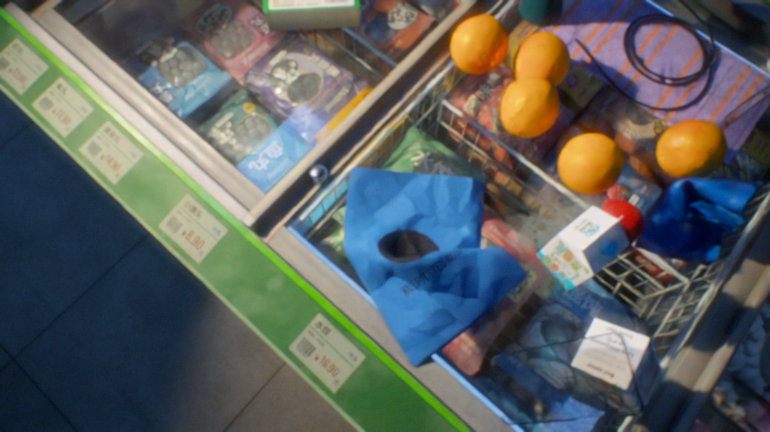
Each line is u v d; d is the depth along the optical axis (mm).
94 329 1405
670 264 885
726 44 828
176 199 651
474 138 962
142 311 1424
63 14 845
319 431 1329
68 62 735
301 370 591
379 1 1000
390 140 889
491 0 768
